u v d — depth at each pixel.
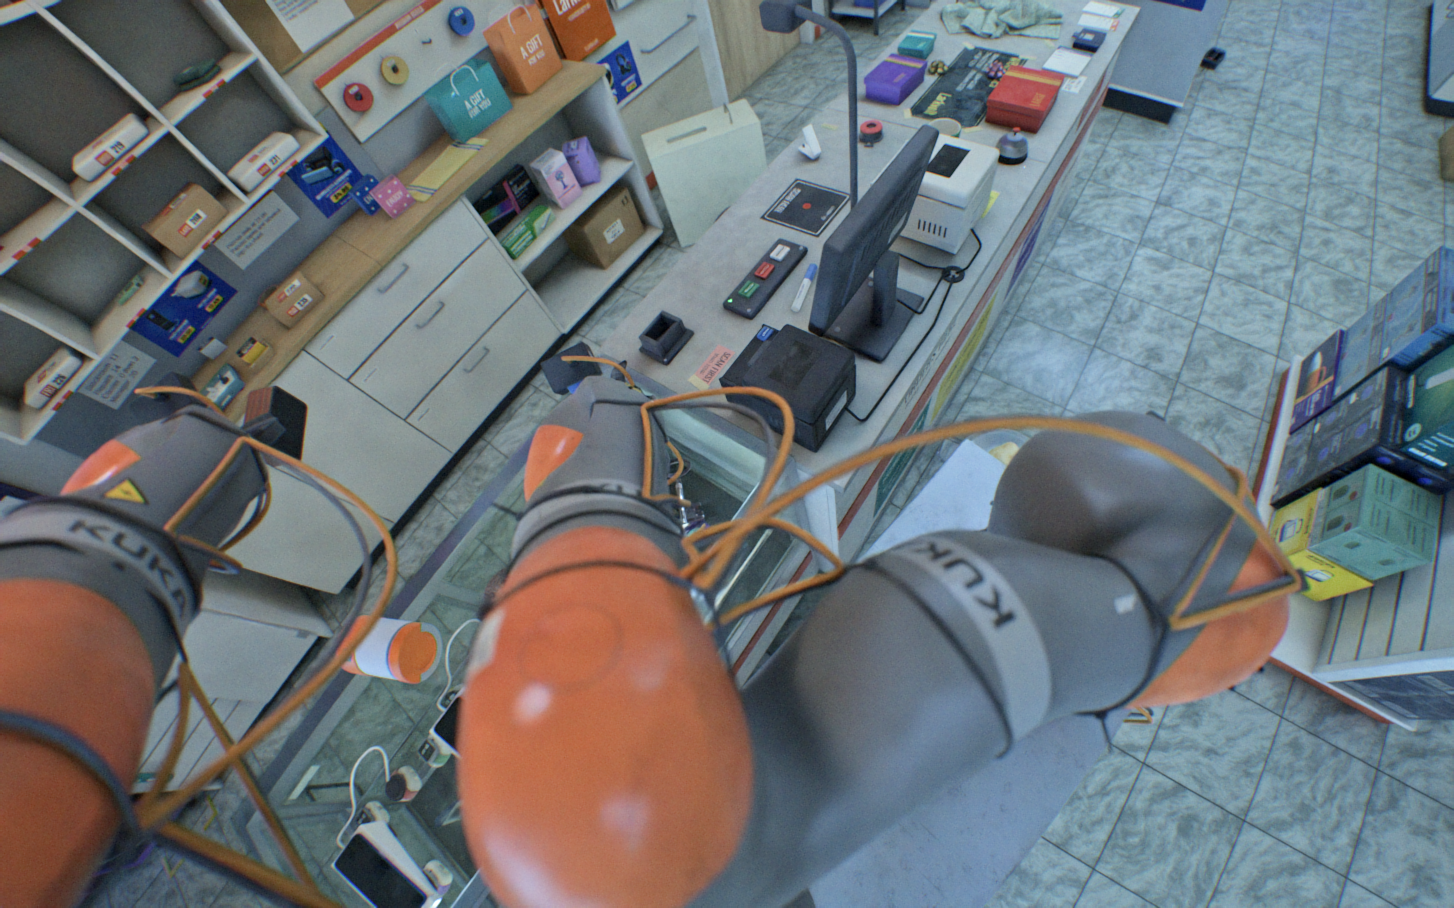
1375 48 2.509
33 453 1.171
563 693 0.167
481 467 2.198
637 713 0.168
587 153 2.036
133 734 0.163
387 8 1.461
